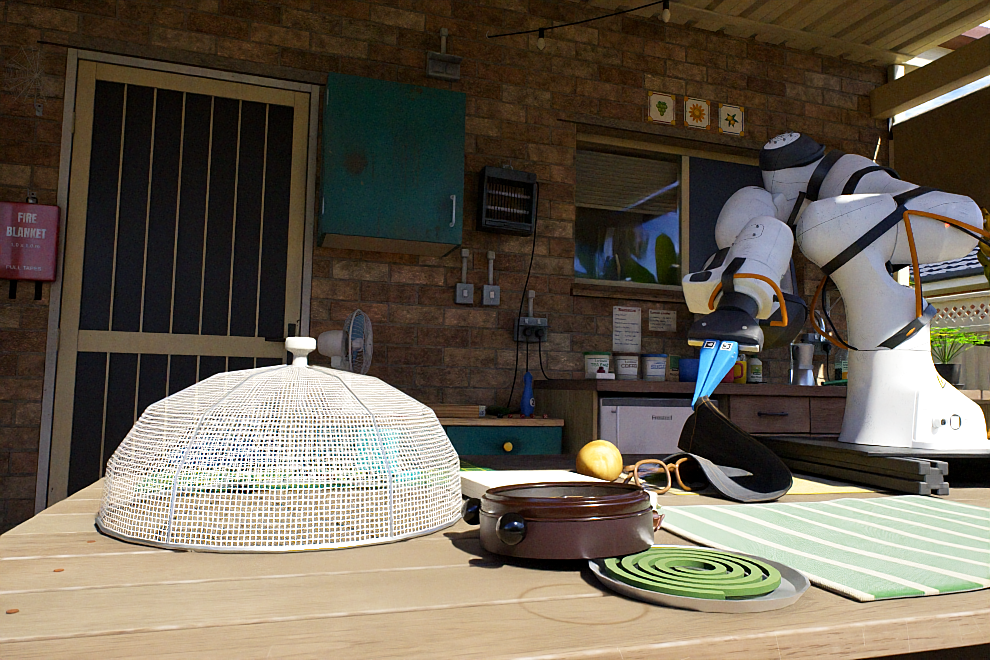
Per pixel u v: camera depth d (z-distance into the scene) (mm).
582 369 3123
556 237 3132
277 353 2724
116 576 424
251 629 338
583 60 3234
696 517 652
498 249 3042
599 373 2450
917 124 3566
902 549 534
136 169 2621
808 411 2746
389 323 2872
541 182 3123
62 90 2550
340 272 2819
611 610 381
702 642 339
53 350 2482
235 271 2706
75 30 2575
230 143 2732
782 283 1166
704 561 455
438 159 2695
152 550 489
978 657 474
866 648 369
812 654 358
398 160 2646
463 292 2926
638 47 3326
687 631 350
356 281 2841
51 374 2475
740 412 2647
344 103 2596
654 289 3265
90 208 2564
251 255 2728
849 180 1158
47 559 460
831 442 1048
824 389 2740
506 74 3104
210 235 2686
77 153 2553
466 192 3013
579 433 2556
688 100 3389
